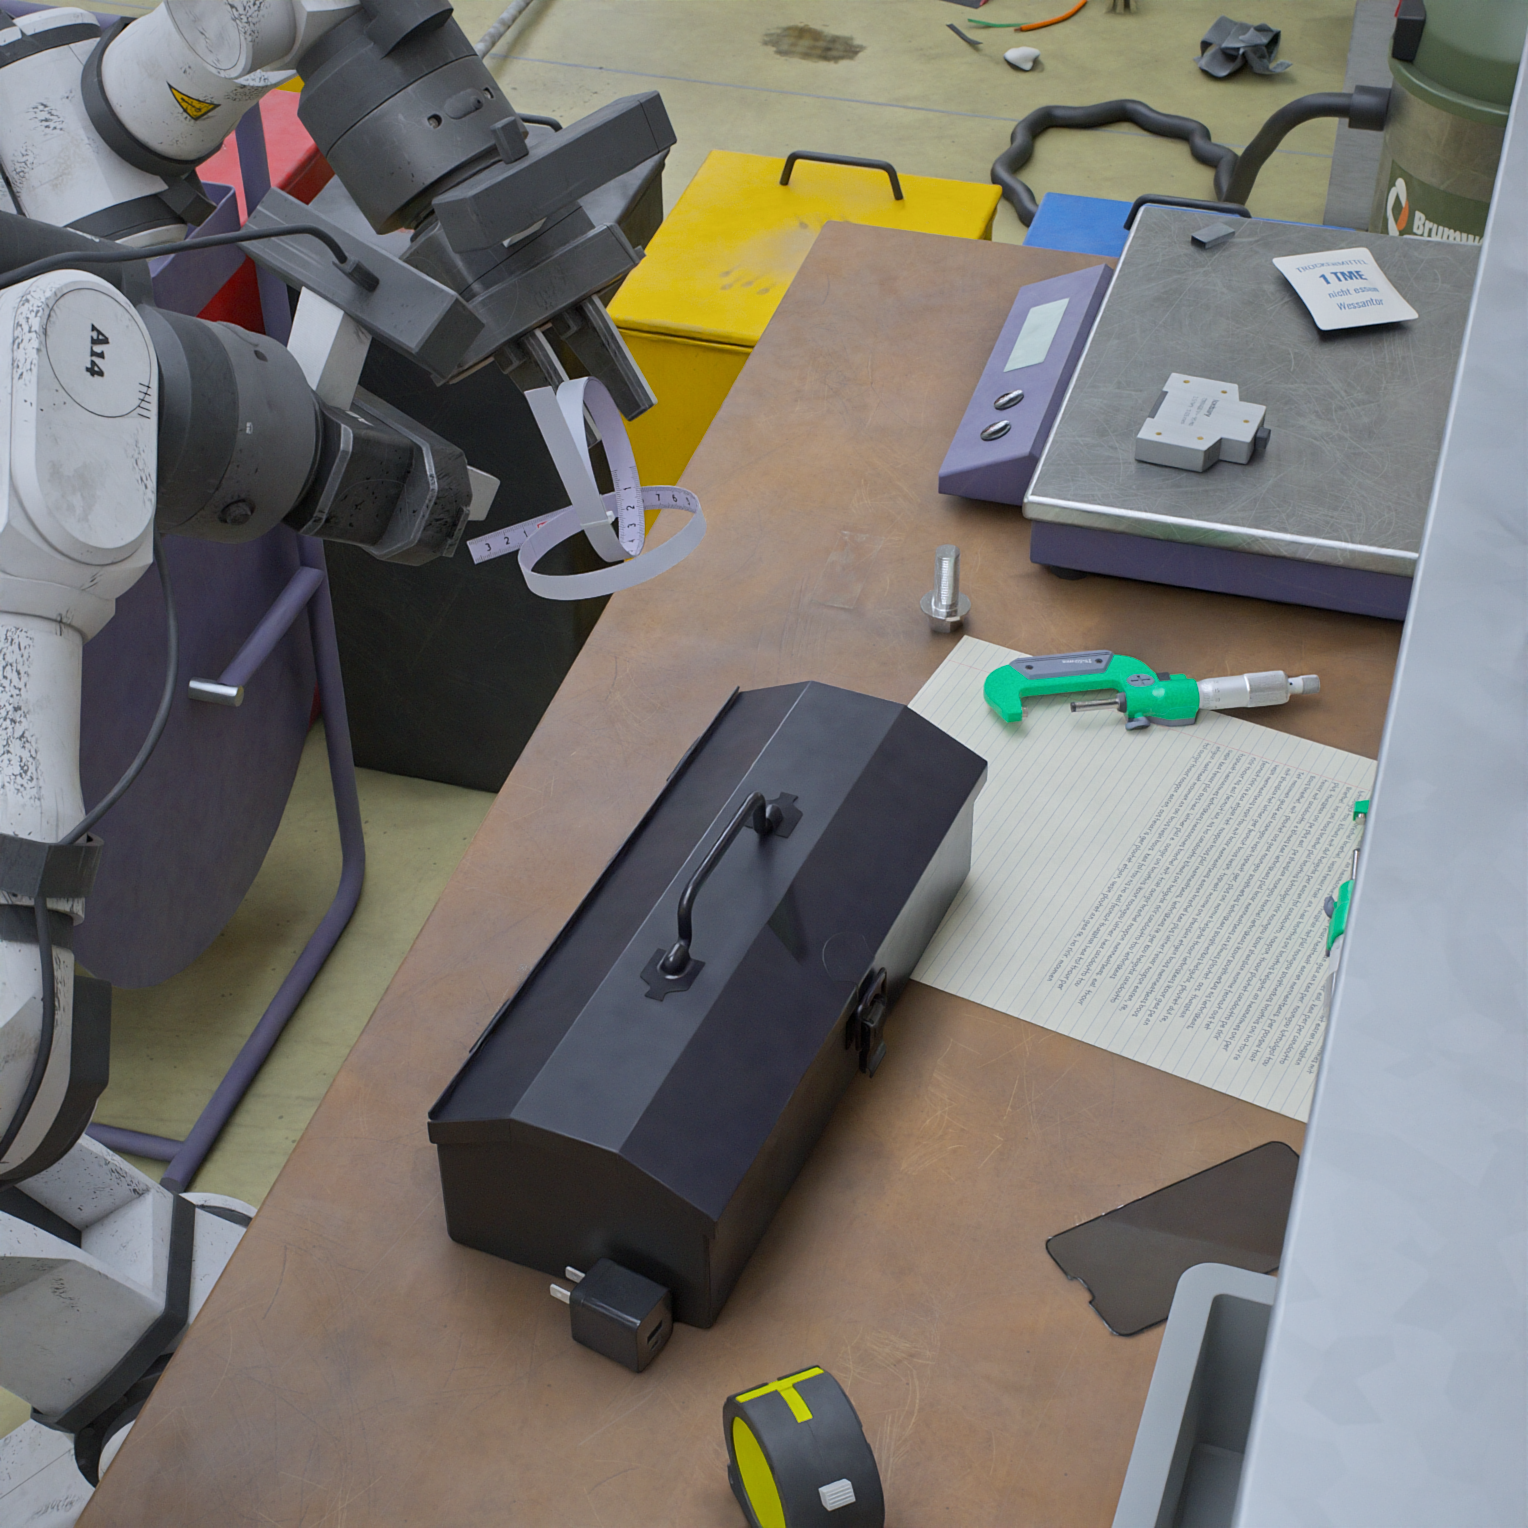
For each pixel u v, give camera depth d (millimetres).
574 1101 1258
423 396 2674
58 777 989
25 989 967
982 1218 1344
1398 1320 479
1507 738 603
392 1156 1381
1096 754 1620
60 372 986
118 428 1004
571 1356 1282
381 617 2876
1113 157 4128
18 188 1475
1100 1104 1402
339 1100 1411
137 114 1416
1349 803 1583
